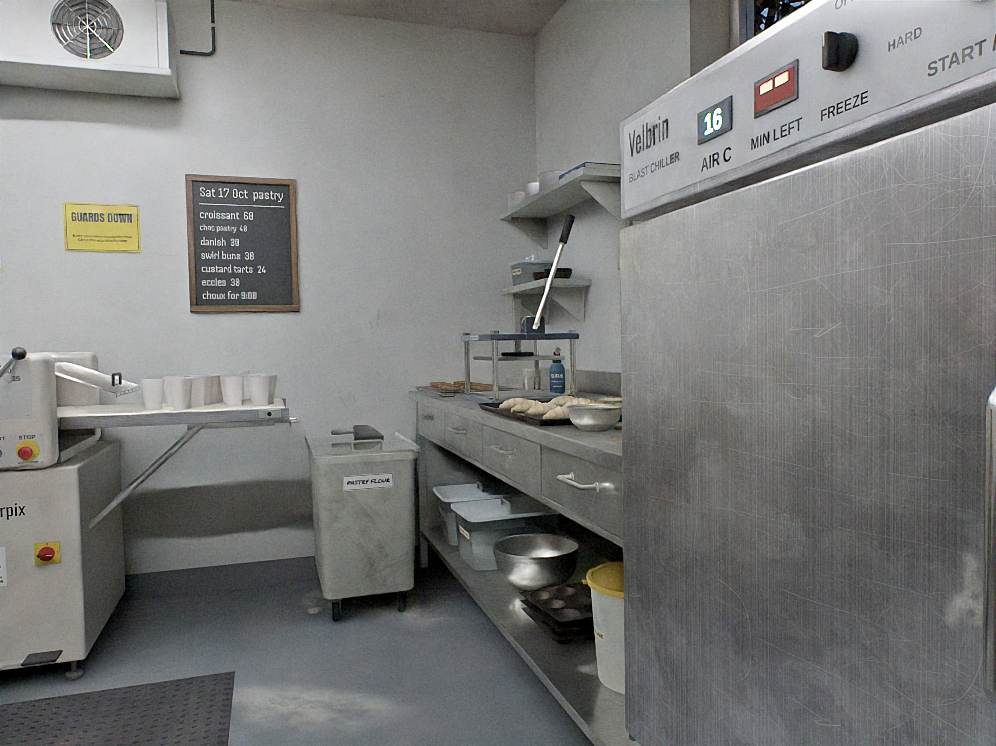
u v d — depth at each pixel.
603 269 3.092
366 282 3.559
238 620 3.025
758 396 0.916
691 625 1.079
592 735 1.697
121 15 2.938
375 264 3.569
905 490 0.708
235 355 3.387
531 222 3.666
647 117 1.165
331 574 2.916
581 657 2.099
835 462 0.794
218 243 3.337
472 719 2.193
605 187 2.867
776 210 0.874
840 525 0.790
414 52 3.593
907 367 0.701
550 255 3.659
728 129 0.960
